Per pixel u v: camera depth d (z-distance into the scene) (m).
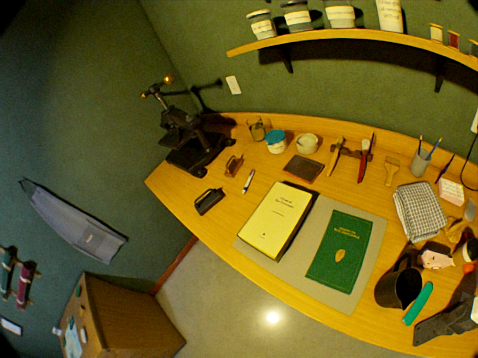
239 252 0.483
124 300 0.863
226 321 1.005
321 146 0.651
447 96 0.184
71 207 0.613
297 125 0.748
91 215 0.763
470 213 0.165
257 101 0.817
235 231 0.538
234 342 0.863
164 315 1.108
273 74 0.625
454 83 0.132
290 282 0.371
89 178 0.717
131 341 0.523
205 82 0.912
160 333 0.807
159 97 0.684
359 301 0.267
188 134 0.767
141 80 0.792
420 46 0.109
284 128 0.818
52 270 0.473
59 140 0.493
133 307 0.875
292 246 0.435
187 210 0.683
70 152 0.575
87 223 0.719
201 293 1.231
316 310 0.299
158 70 0.849
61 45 0.250
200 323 1.033
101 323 0.465
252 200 0.599
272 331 0.861
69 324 0.378
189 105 1.144
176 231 1.395
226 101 0.958
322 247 0.398
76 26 0.255
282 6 0.263
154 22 0.611
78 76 0.454
